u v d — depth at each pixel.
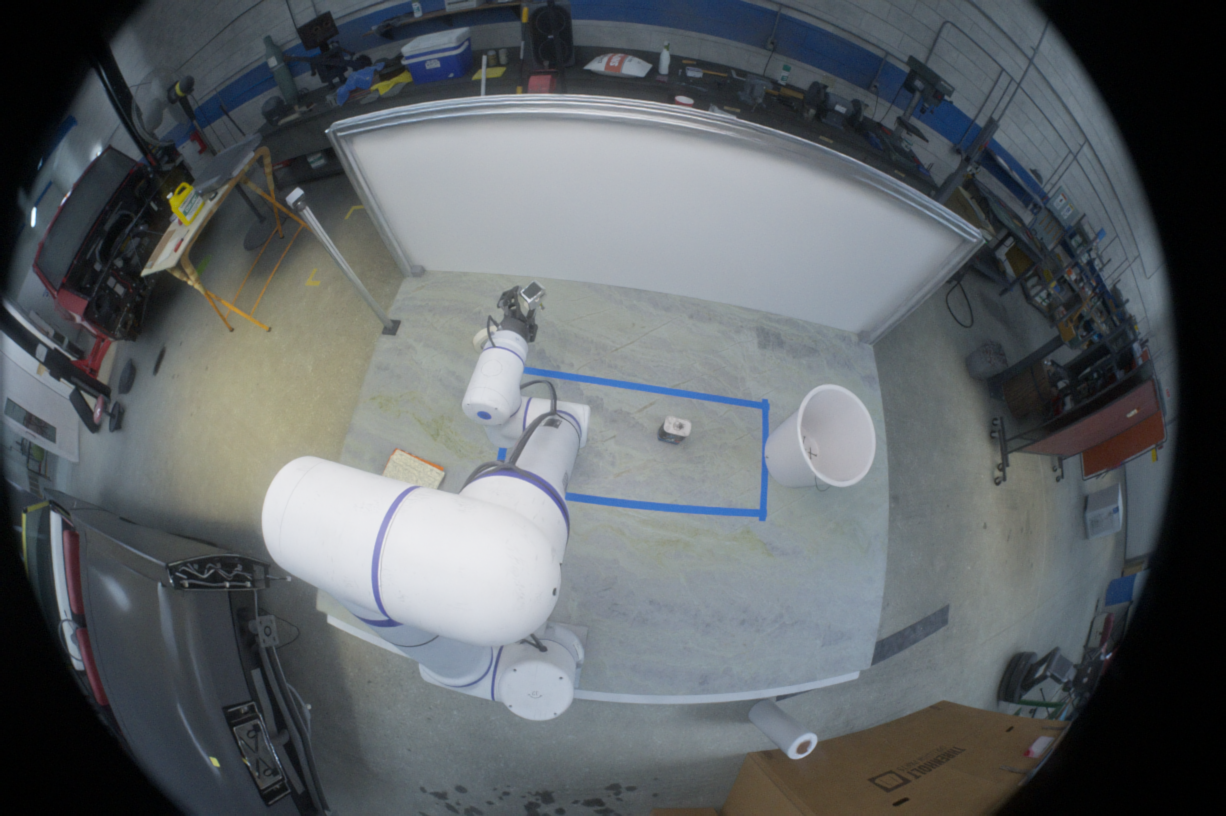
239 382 1.894
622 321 1.234
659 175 0.823
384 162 0.826
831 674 0.777
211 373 1.919
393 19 1.698
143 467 1.559
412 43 1.598
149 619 0.417
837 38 1.486
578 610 0.902
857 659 0.786
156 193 1.375
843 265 0.946
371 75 1.800
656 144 0.738
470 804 0.996
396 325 1.212
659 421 1.108
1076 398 1.366
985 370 1.816
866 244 0.837
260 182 2.902
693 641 0.862
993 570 1.369
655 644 0.862
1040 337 2.265
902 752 0.687
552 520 0.337
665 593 0.920
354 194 2.570
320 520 0.243
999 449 1.739
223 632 0.683
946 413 1.865
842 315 1.170
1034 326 2.323
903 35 1.125
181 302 2.231
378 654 1.352
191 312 2.166
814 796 0.626
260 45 1.471
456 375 1.156
